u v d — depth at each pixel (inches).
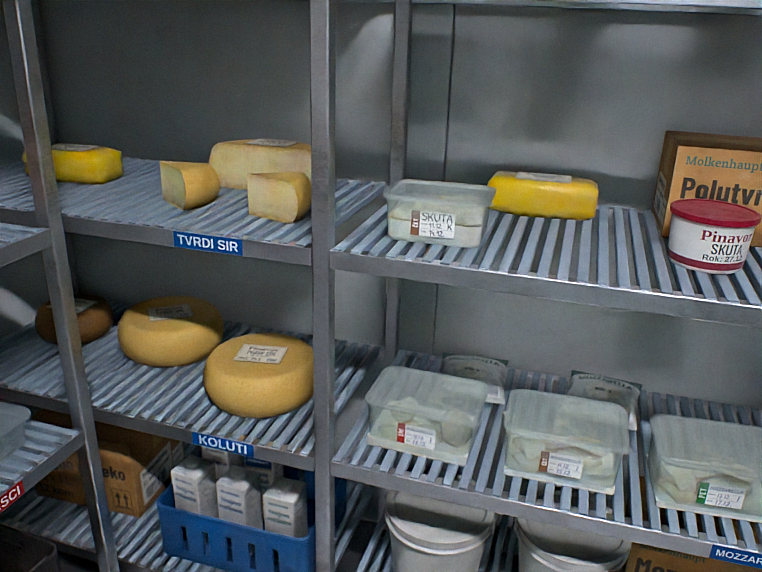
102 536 53.78
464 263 39.29
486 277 38.71
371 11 53.69
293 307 65.96
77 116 65.64
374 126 57.02
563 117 52.20
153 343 56.89
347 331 65.08
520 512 43.79
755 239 43.53
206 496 58.61
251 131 60.60
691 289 36.46
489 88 53.10
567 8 49.37
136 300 71.66
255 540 55.07
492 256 40.59
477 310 60.21
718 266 38.57
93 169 53.51
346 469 46.87
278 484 55.69
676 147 43.65
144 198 50.97
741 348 54.35
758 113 48.01
